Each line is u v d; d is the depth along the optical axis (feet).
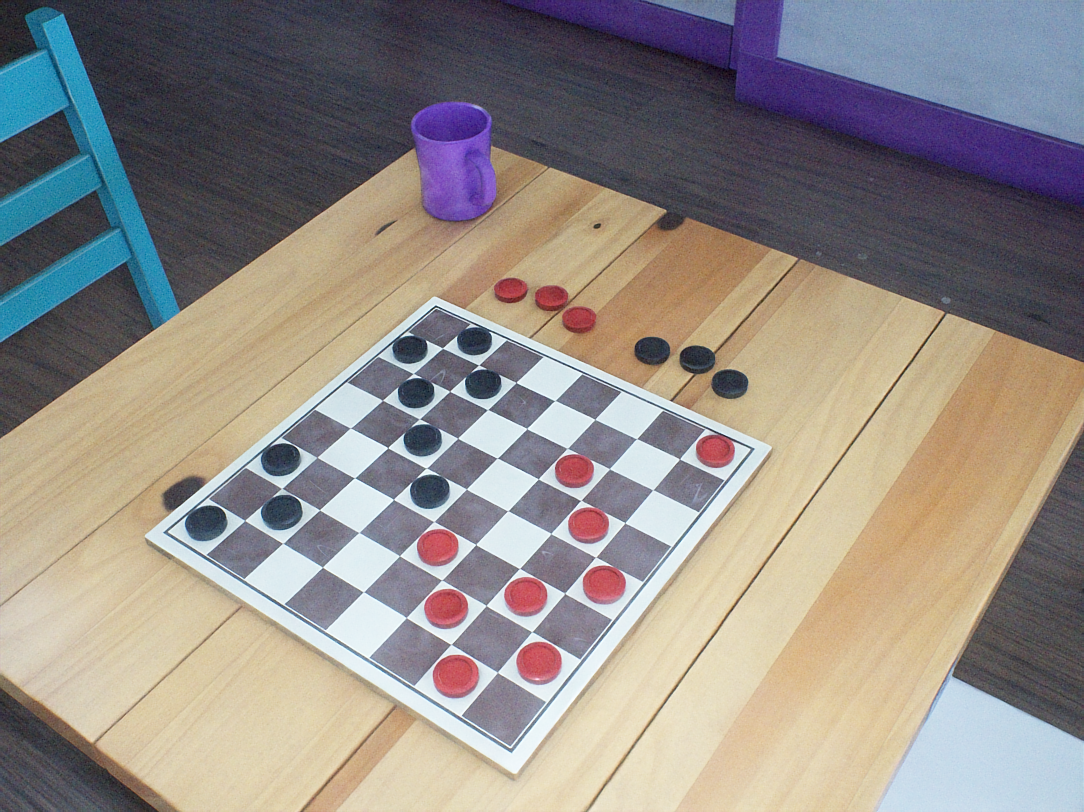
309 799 2.585
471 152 3.932
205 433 3.399
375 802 2.573
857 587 2.955
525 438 3.299
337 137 9.182
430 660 2.783
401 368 3.520
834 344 3.611
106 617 2.943
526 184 4.280
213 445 3.364
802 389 3.472
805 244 8.056
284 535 3.068
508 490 3.161
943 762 3.648
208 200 8.604
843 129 9.027
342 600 2.914
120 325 7.609
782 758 2.625
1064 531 6.214
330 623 2.866
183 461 3.322
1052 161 8.212
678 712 2.714
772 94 9.214
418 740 2.678
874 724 2.680
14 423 6.983
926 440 3.312
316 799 2.581
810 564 3.010
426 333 3.632
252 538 3.063
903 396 3.441
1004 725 3.734
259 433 3.394
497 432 3.318
